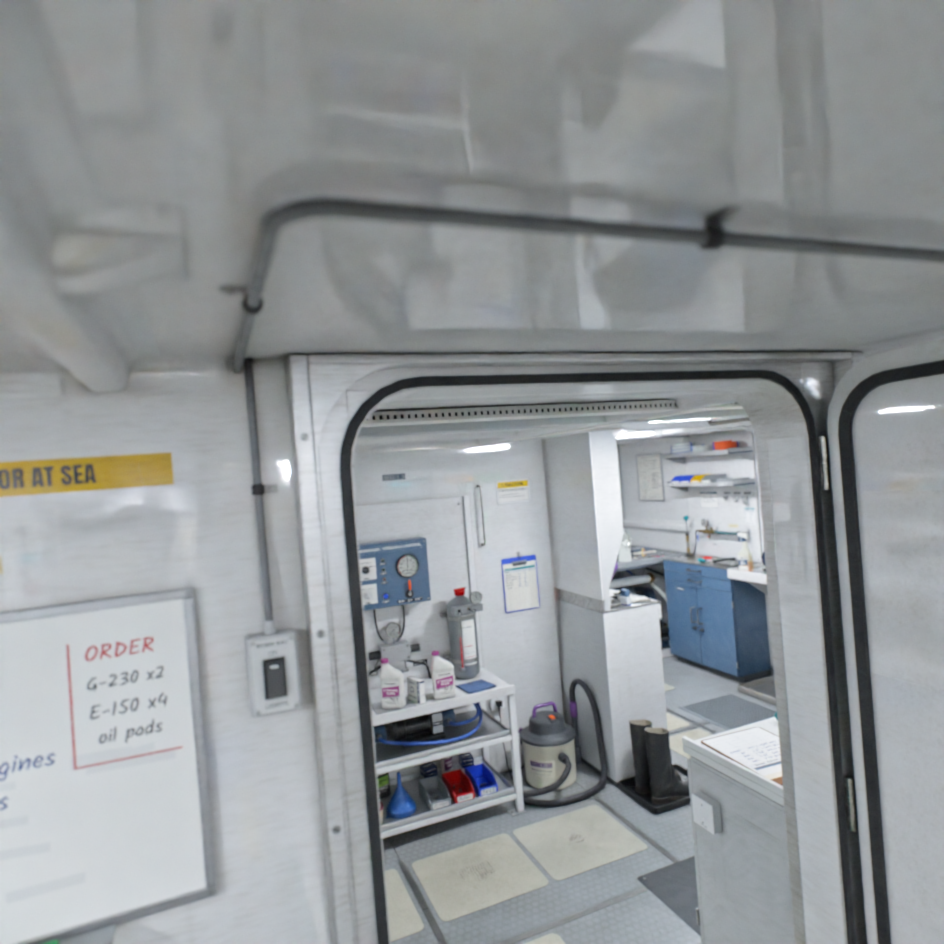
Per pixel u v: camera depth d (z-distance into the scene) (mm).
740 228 542
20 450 825
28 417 830
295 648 913
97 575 854
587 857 2863
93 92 293
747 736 2011
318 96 309
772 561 1454
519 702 3786
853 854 1364
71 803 829
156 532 882
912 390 1173
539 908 2561
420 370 1028
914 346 1163
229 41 267
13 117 301
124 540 867
